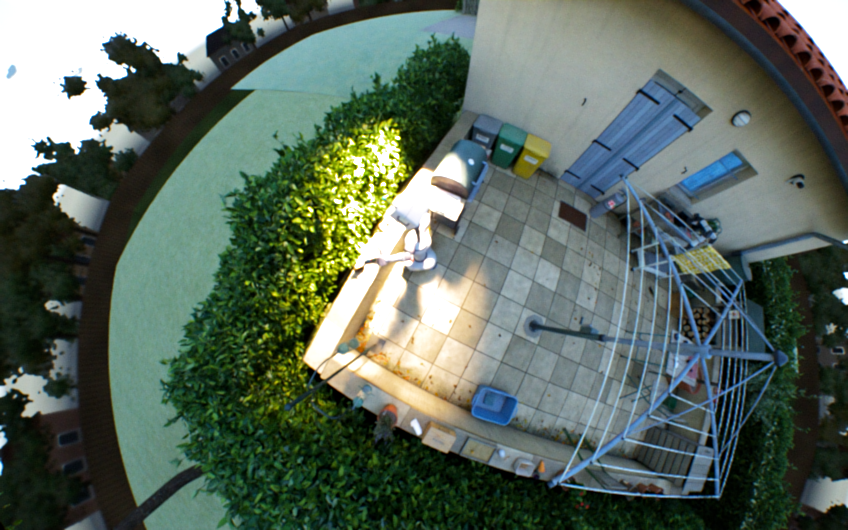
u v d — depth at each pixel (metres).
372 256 1.857
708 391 0.368
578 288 2.269
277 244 1.046
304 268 1.395
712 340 1.431
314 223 1.198
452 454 1.560
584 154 2.203
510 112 2.304
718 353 0.354
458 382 1.950
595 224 2.589
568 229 2.552
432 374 1.982
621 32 0.834
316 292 1.716
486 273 2.353
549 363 1.978
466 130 2.440
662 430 1.311
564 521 0.742
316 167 1.125
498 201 2.687
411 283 2.319
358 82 3.923
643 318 2.081
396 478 0.950
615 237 2.517
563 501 0.973
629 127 1.507
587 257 2.410
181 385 0.690
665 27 0.577
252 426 0.741
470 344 2.088
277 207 1.003
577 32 1.055
